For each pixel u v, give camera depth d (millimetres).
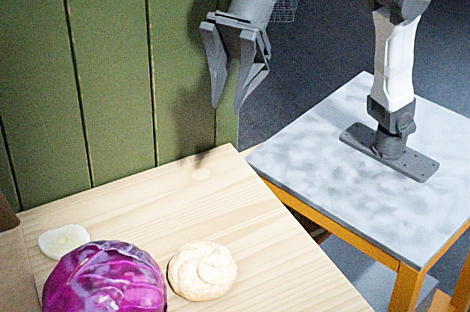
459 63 3023
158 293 923
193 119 1242
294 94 2825
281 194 1373
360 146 1425
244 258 1105
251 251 1116
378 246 1251
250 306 1036
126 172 1238
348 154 1420
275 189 1378
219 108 1259
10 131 1068
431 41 3152
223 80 989
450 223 1283
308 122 1496
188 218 1167
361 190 1341
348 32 3196
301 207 1350
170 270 1041
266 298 1048
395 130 1331
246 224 1161
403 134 1339
